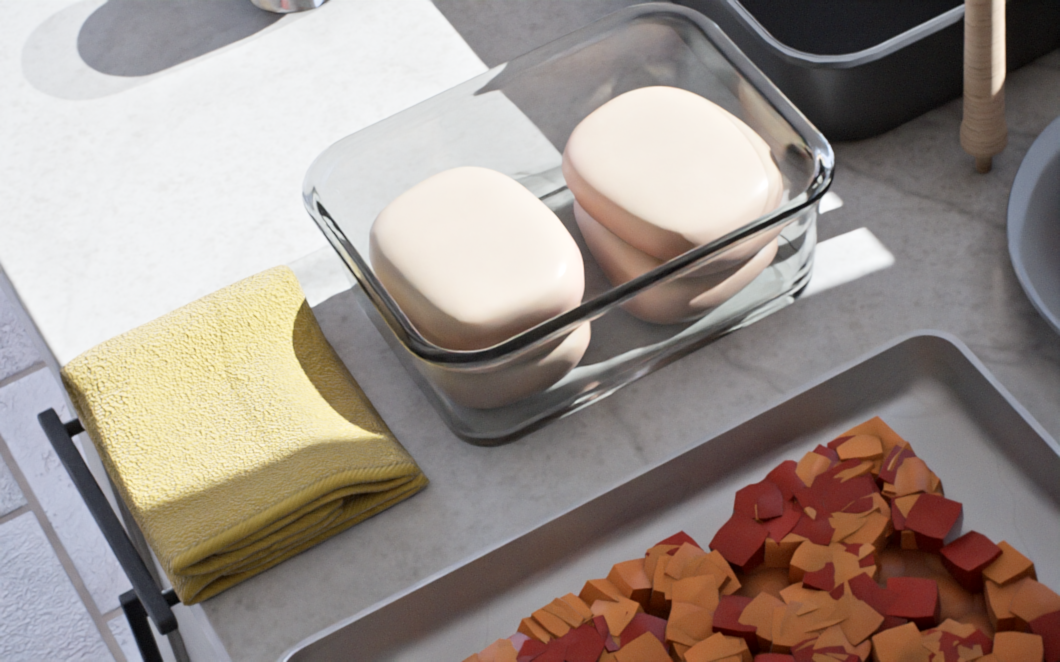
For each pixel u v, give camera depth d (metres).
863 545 1.094
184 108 1.358
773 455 1.157
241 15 1.399
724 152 1.202
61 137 1.355
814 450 1.129
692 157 1.201
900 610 1.070
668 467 1.138
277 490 1.150
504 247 1.177
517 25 1.368
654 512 1.143
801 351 1.201
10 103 1.376
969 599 1.083
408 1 1.390
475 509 1.165
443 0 1.388
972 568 1.078
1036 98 1.288
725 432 1.144
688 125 1.214
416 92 1.344
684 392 1.194
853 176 1.268
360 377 1.223
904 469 1.116
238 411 1.193
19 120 1.367
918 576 1.093
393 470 1.162
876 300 1.216
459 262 1.176
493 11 1.377
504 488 1.170
